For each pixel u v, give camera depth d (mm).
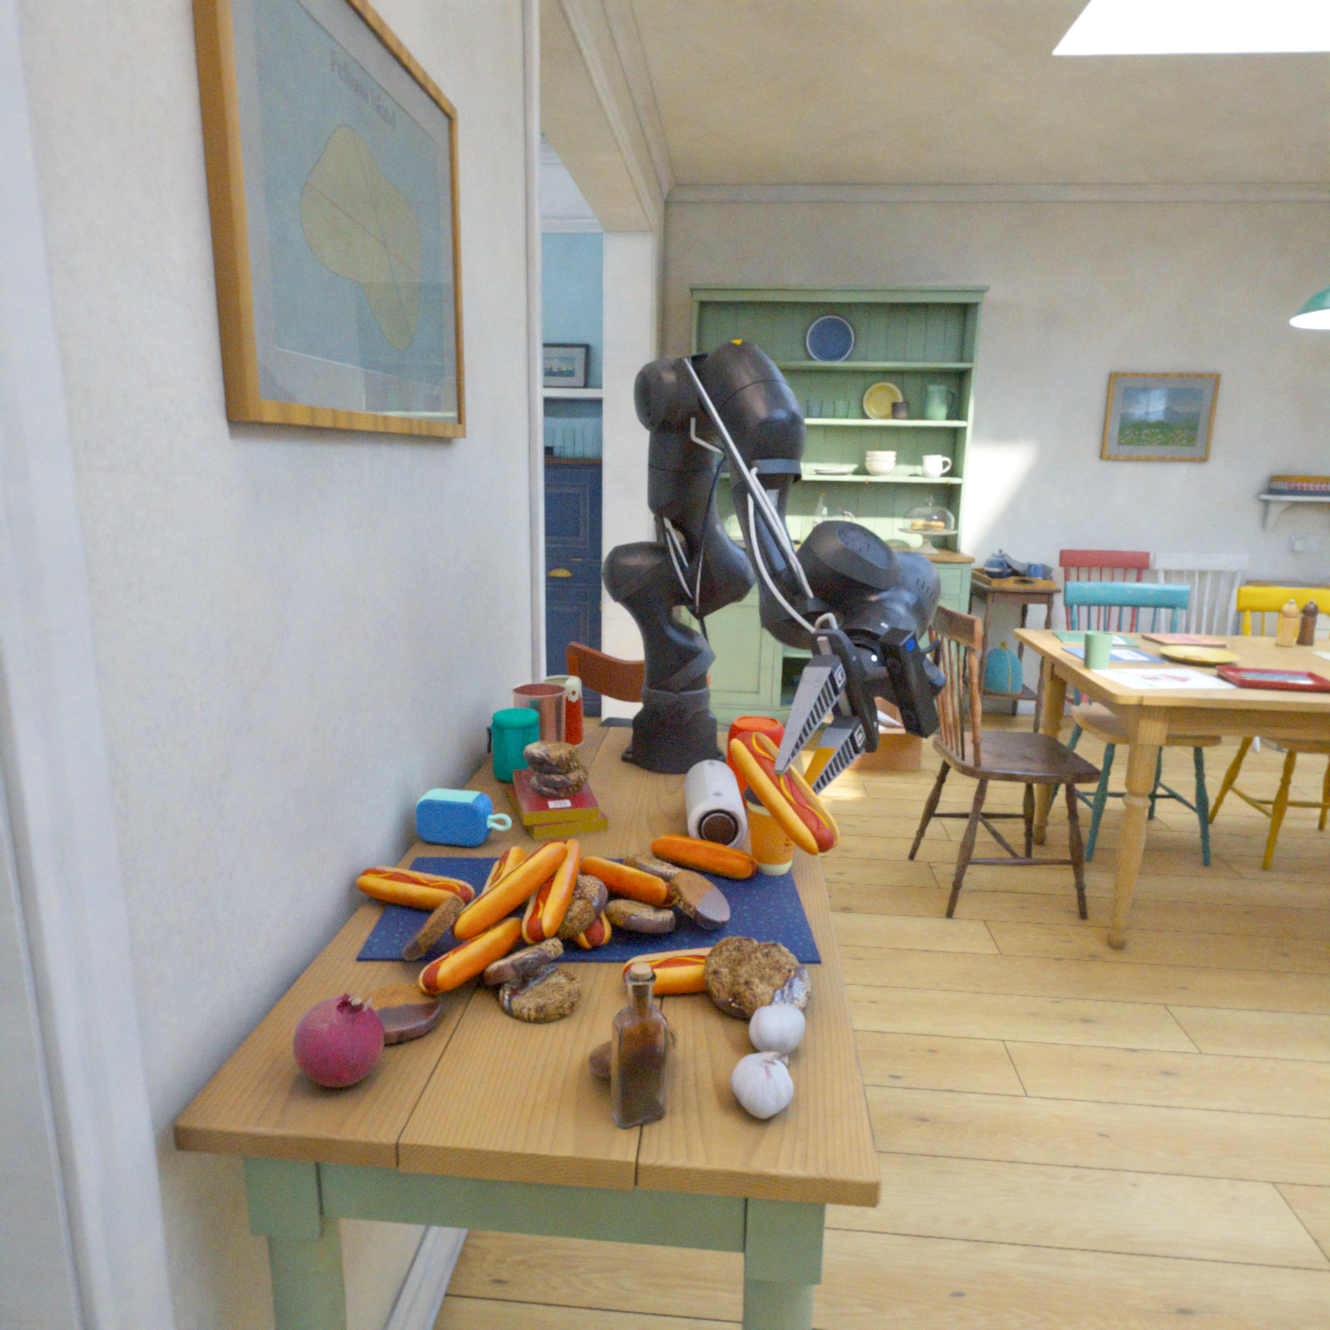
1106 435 4503
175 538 718
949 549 4602
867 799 3555
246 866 842
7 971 580
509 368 1698
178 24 699
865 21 2727
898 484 4622
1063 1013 2188
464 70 1377
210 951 788
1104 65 2992
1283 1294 1452
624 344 4064
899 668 907
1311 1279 1480
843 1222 1573
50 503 561
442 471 1345
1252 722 2315
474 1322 1378
